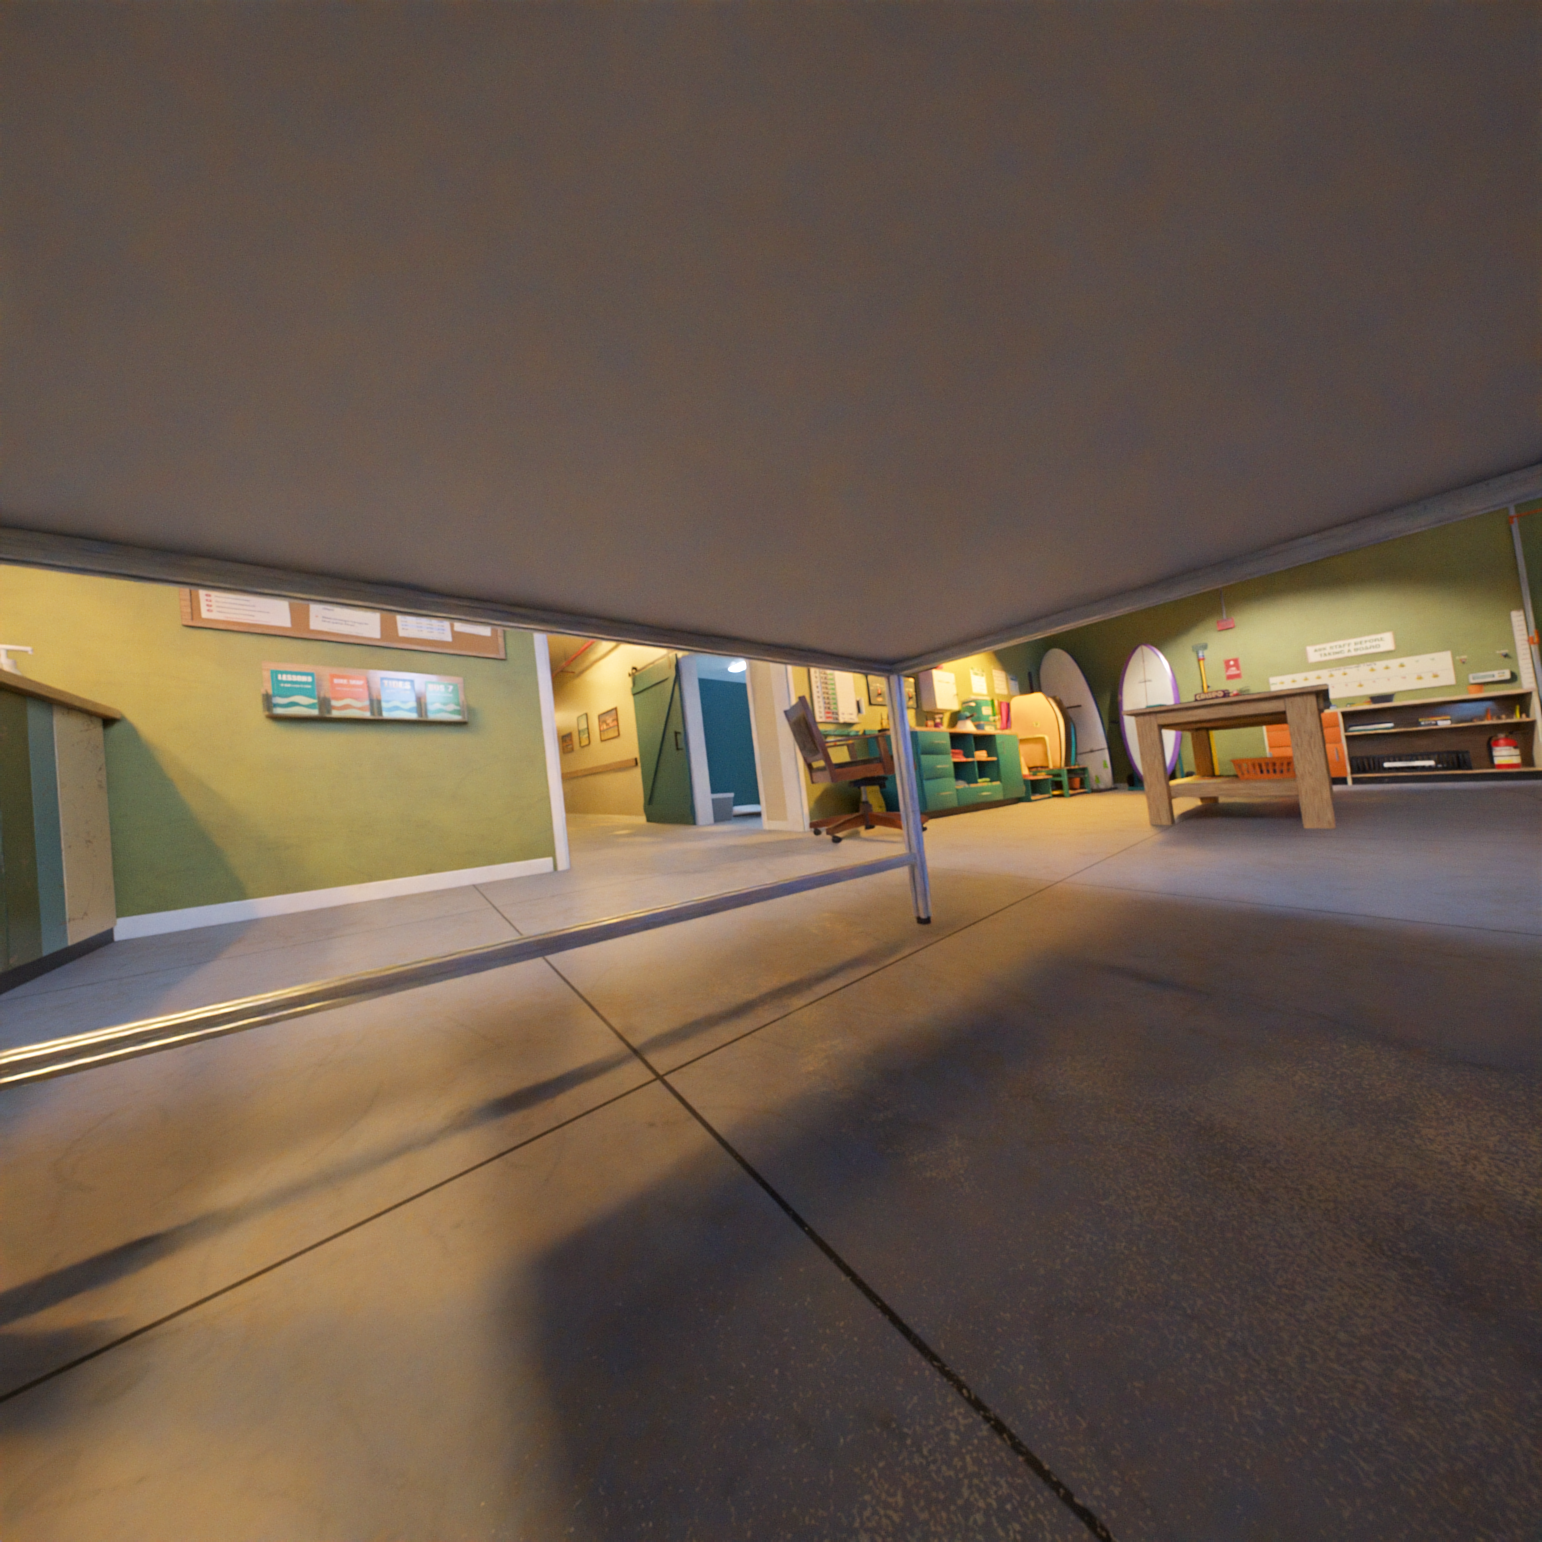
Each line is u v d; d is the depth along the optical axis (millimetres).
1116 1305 284
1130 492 433
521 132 174
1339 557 4278
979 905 1148
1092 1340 268
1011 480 404
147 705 1437
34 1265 357
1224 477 419
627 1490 222
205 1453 245
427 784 1859
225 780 1523
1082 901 1125
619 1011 712
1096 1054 531
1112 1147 402
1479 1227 317
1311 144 192
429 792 1861
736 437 333
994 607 717
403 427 306
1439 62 171
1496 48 169
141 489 347
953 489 411
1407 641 4025
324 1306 314
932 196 201
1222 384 314
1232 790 2197
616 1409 252
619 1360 273
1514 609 3635
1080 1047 546
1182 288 248
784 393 298
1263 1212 336
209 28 147
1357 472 425
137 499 357
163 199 186
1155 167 196
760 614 683
